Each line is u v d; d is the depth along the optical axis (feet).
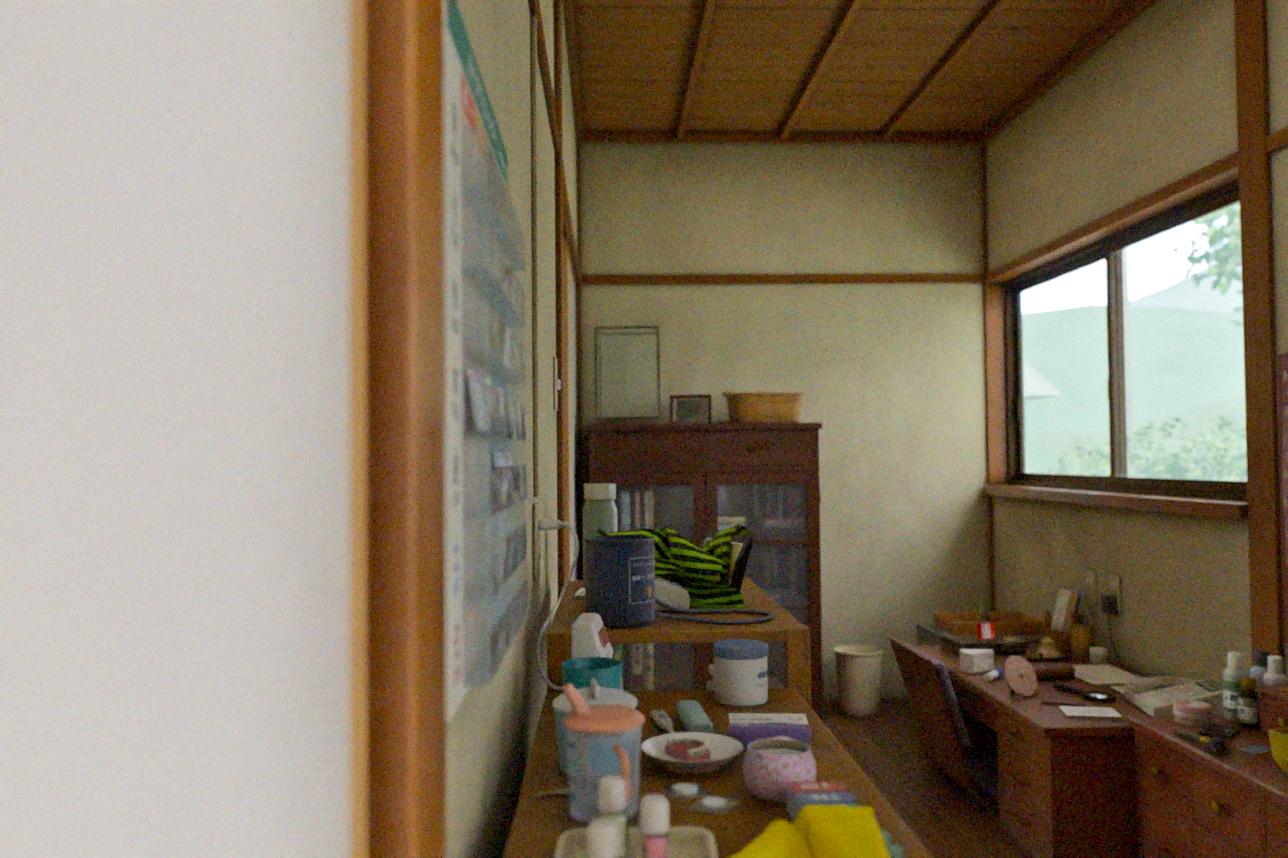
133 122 0.969
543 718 4.583
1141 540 10.907
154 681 1.003
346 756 1.731
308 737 1.514
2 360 0.756
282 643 1.397
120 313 0.940
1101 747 8.764
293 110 1.467
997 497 14.929
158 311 1.019
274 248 1.378
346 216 1.762
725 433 13.633
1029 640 12.598
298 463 1.477
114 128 0.931
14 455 0.770
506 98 4.379
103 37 0.912
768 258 15.147
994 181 14.939
